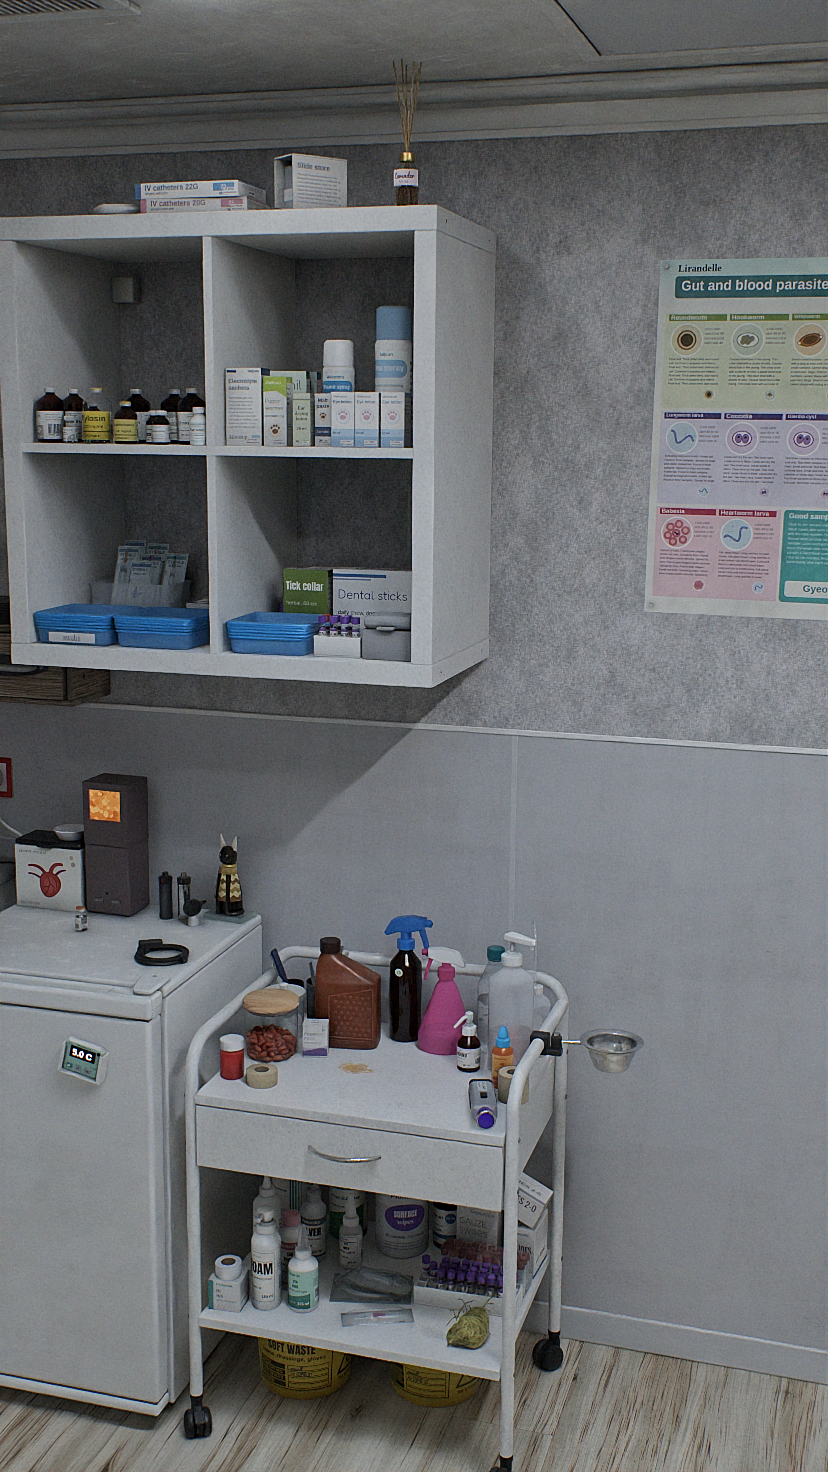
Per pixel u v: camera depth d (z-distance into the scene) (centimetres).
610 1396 304.3
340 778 315.6
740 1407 301.4
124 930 311.0
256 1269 288.0
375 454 262.0
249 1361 314.5
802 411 277.9
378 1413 298.4
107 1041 278.5
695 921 299.9
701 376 281.7
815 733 287.5
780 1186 304.6
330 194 265.7
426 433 258.5
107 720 328.4
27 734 334.5
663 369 283.5
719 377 280.8
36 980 285.1
